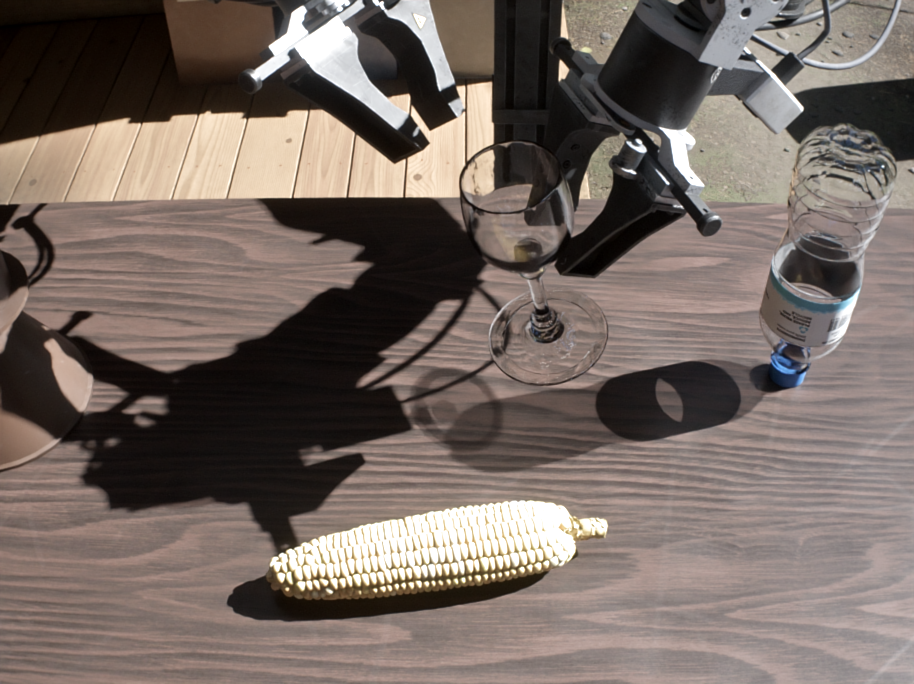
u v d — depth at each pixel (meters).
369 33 0.626
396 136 0.615
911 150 2.269
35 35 2.668
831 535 0.655
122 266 0.833
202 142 2.301
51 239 0.858
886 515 0.663
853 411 0.723
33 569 0.645
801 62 0.580
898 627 0.608
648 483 0.687
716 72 0.544
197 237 0.854
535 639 0.613
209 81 2.445
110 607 0.628
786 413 0.723
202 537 0.663
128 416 0.730
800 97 2.399
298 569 0.608
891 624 0.610
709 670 0.596
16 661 0.600
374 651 0.609
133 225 0.867
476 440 0.713
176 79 2.480
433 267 0.825
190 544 0.659
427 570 0.607
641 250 0.835
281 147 2.280
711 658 0.601
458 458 0.703
